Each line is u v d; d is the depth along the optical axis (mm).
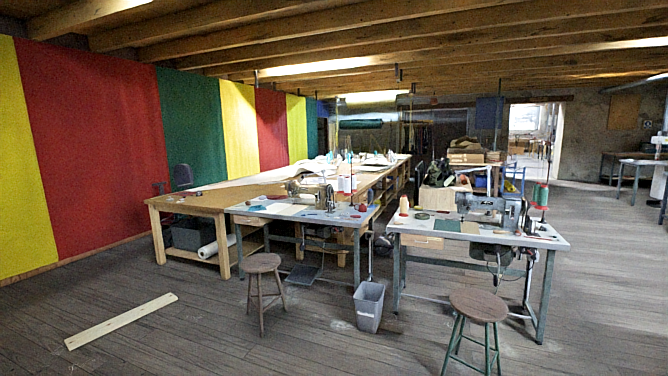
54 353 2002
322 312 2444
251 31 3331
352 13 2863
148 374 1825
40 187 3126
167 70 4497
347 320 2333
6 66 2817
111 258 3586
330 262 3379
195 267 3312
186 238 3408
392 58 4541
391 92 8505
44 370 1851
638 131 7418
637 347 1942
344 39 3553
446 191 3926
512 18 2871
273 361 1924
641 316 2261
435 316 2356
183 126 4826
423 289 2762
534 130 17571
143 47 4032
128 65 3936
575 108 7841
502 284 2811
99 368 1872
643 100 7267
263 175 4947
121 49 3901
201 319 2375
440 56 4278
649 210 5105
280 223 4864
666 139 5286
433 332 2169
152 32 3088
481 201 2106
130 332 2222
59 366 1886
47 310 2510
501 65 5299
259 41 3357
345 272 3132
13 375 1808
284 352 2002
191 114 4965
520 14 2840
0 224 2844
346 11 2881
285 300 2429
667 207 5261
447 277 2974
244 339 2136
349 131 10454
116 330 2246
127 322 2325
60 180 3293
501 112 8432
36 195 3093
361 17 2837
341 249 3019
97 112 3609
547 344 2008
